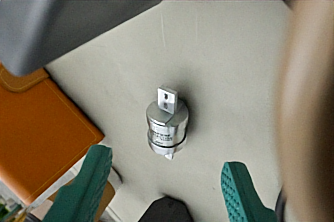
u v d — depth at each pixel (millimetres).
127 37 180
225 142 187
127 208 386
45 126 253
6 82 247
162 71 181
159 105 177
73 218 93
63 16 54
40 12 50
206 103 175
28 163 235
